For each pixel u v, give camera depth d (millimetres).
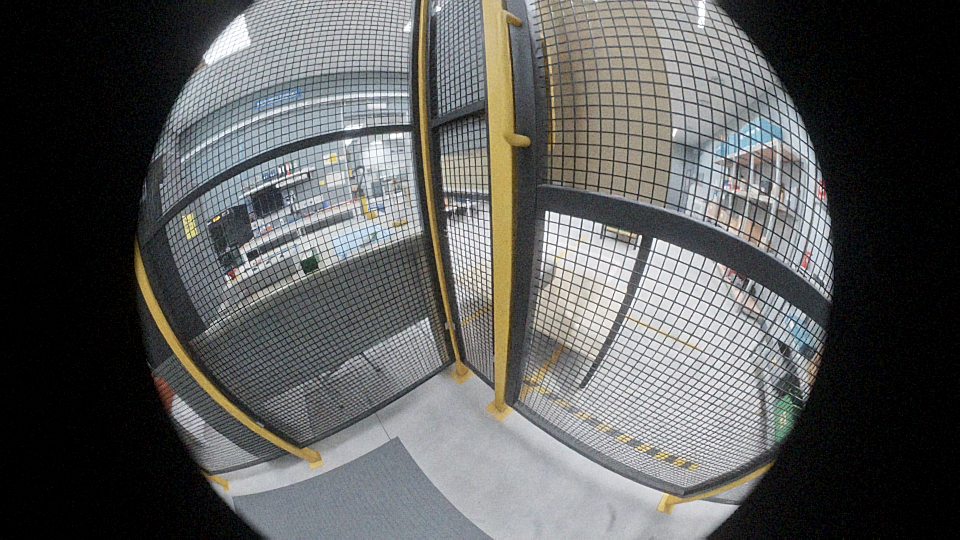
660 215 174
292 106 1226
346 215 2598
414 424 720
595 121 412
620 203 210
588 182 515
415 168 496
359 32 839
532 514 329
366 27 800
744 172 1032
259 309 276
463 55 289
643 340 1035
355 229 759
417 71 357
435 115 428
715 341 781
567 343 878
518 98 243
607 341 661
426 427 712
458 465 554
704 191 3171
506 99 210
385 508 311
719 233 116
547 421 567
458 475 511
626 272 1827
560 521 274
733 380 437
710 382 550
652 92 250
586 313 1050
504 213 359
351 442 563
